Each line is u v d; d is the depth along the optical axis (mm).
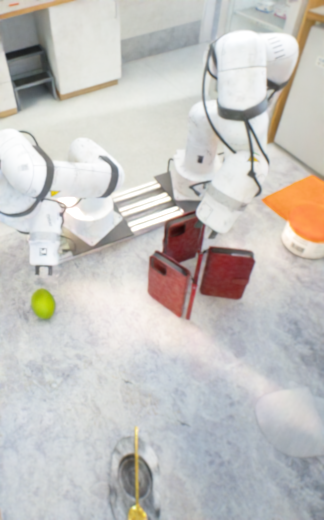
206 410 686
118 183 775
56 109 3224
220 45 659
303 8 1908
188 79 3283
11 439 697
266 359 735
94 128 2922
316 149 2137
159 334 802
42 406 730
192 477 621
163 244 880
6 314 891
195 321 812
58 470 652
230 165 665
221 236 969
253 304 821
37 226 885
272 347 750
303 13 1928
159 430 673
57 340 825
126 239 1003
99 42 3010
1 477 657
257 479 609
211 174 992
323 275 849
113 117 3000
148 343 791
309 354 732
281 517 577
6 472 661
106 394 729
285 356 735
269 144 2480
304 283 841
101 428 688
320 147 2107
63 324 851
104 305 872
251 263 736
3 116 3242
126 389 731
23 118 3191
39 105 3319
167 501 604
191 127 919
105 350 793
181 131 2729
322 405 668
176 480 621
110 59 3136
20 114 3249
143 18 3428
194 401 699
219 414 679
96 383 747
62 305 888
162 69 3493
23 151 684
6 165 686
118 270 938
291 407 663
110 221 975
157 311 841
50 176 667
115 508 576
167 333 801
